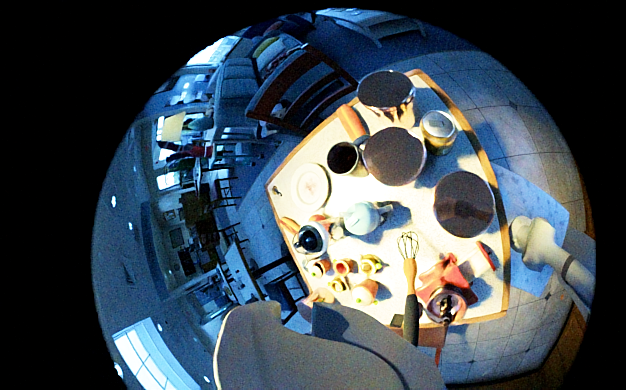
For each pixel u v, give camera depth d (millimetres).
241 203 2248
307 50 121
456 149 212
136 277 916
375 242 417
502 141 381
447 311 231
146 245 1647
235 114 598
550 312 372
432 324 408
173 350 1333
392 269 420
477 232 178
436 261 342
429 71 347
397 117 195
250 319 53
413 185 277
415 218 334
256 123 810
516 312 669
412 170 200
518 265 239
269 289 1607
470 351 1035
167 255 3316
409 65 379
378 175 232
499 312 266
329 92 806
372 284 441
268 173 1594
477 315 312
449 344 1161
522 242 187
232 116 594
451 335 1121
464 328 1023
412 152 186
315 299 543
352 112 267
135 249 1031
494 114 297
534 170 291
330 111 910
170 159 580
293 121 717
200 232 3519
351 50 419
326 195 420
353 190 390
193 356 2202
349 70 601
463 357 1101
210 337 4292
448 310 239
